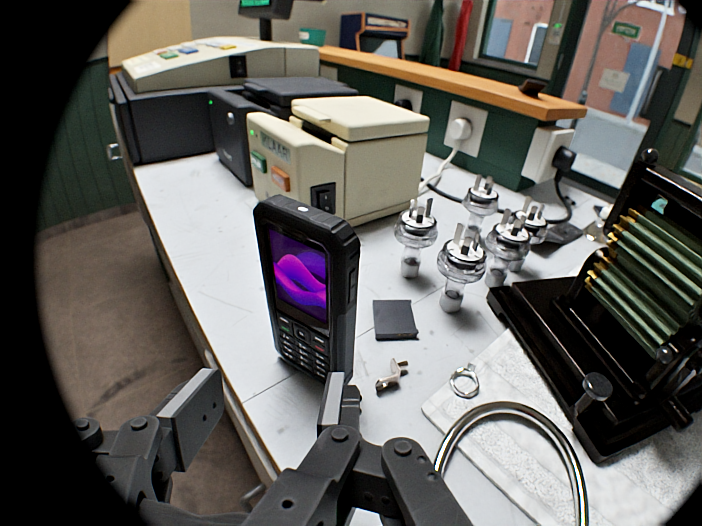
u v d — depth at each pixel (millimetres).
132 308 1350
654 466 191
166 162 491
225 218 378
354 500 87
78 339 1157
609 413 195
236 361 228
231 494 859
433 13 2705
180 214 373
